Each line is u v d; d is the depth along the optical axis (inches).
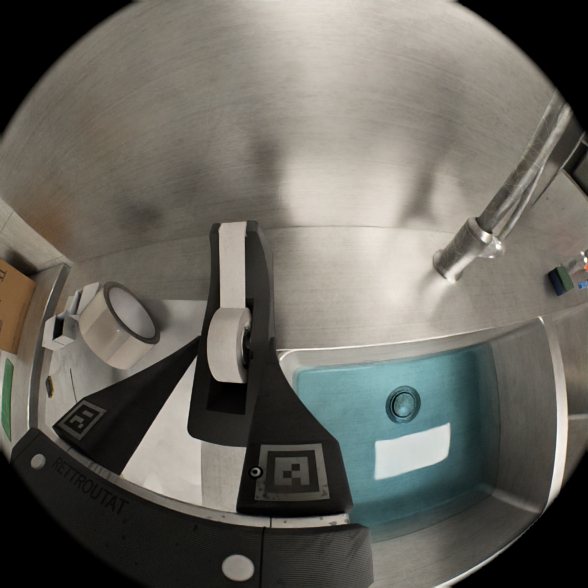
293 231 10.83
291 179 8.11
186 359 4.35
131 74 2.56
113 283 6.65
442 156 6.03
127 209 8.38
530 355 7.81
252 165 7.34
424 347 9.75
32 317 9.56
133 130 4.64
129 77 2.62
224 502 4.98
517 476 4.57
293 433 2.04
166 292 9.58
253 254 5.65
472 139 4.75
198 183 7.87
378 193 8.59
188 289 9.57
